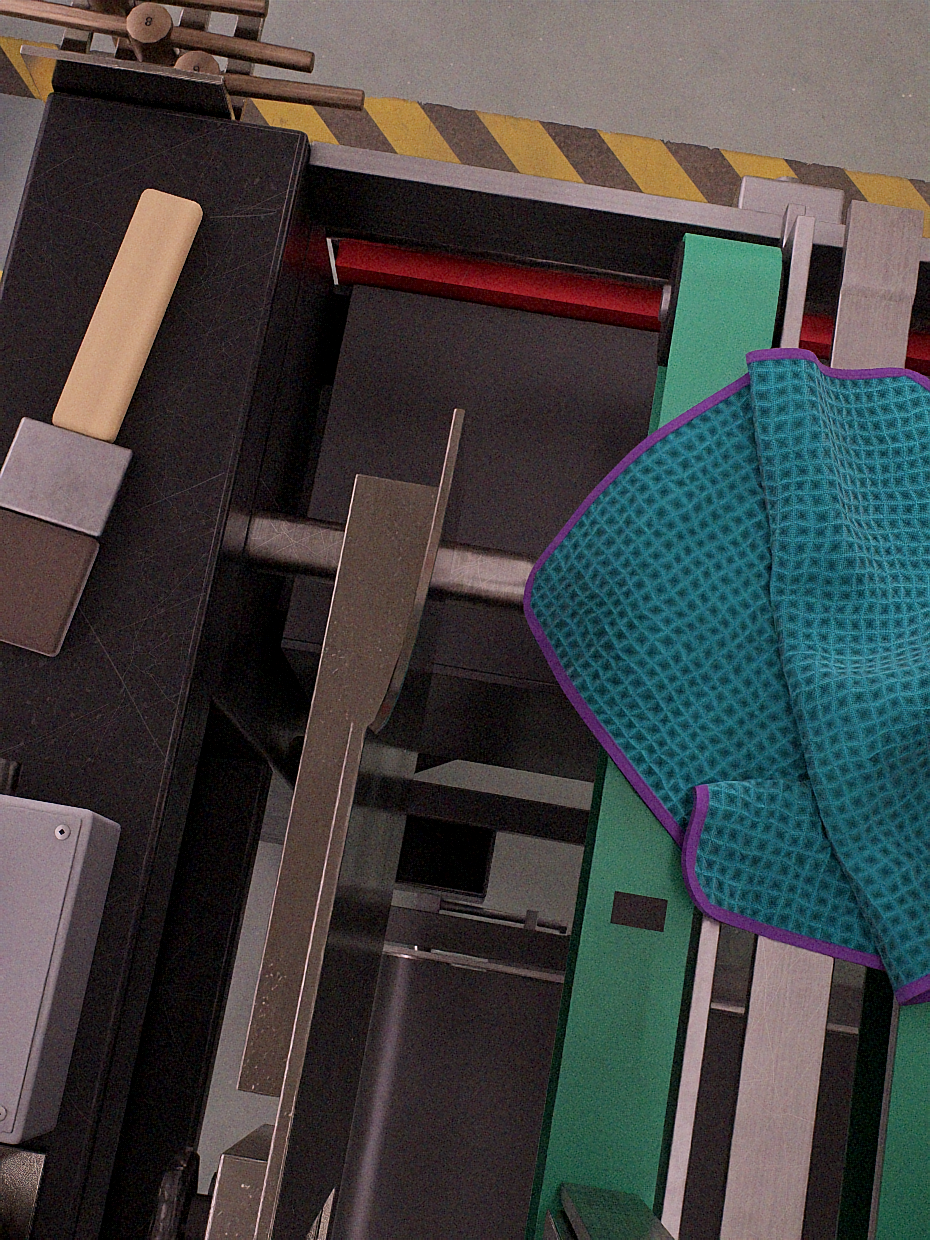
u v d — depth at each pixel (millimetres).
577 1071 589
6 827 592
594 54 1929
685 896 603
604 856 607
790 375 620
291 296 743
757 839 596
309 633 825
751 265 662
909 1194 580
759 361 623
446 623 826
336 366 930
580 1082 588
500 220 746
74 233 706
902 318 658
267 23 1937
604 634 628
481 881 1544
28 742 656
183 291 700
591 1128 585
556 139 1902
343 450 847
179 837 692
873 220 665
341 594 633
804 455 617
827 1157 1364
